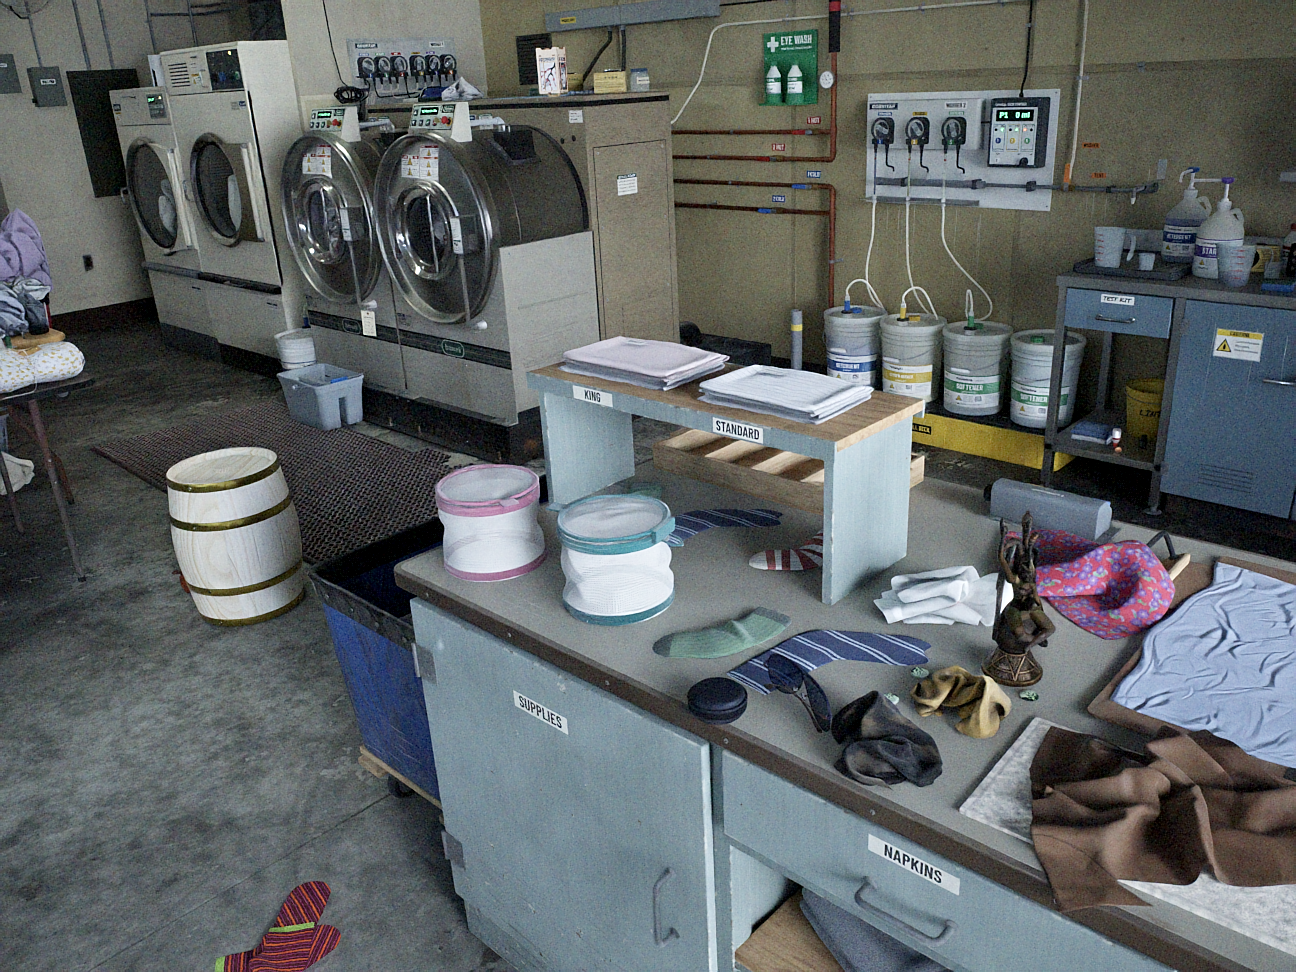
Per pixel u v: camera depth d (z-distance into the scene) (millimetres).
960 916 1174
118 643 3378
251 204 5860
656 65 5675
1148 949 994
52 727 2934
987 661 1422
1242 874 1039
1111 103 4145
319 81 5849
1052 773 1204
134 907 2258
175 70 6090
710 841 1467
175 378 6593
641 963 1679
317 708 2967
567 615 1634
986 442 4547
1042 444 4375
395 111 5548
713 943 1538
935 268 4902
